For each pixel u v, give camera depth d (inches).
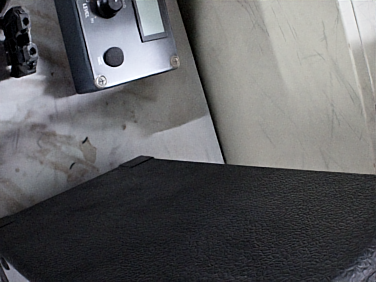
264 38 15.86
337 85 14.28
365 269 6.34
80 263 8.92
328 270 6.35
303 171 10.47
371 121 14.10
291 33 14.90
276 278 6.58
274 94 16.48
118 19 14.55
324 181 9.55
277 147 17.33
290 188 9.74
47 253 9.84
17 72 13.46
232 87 18.01
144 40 15.06
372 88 14.19
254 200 9.68
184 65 18.12
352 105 14.11
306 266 6.64
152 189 12.31
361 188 8.65
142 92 17.03
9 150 14.14
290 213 8.57
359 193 8.47
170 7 17.70
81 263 8.91
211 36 17.83
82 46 14.01
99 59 14.19
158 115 17.44
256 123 17.73
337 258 6.58
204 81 19.14
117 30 14.53
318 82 14.81
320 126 15.41
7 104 14.08
